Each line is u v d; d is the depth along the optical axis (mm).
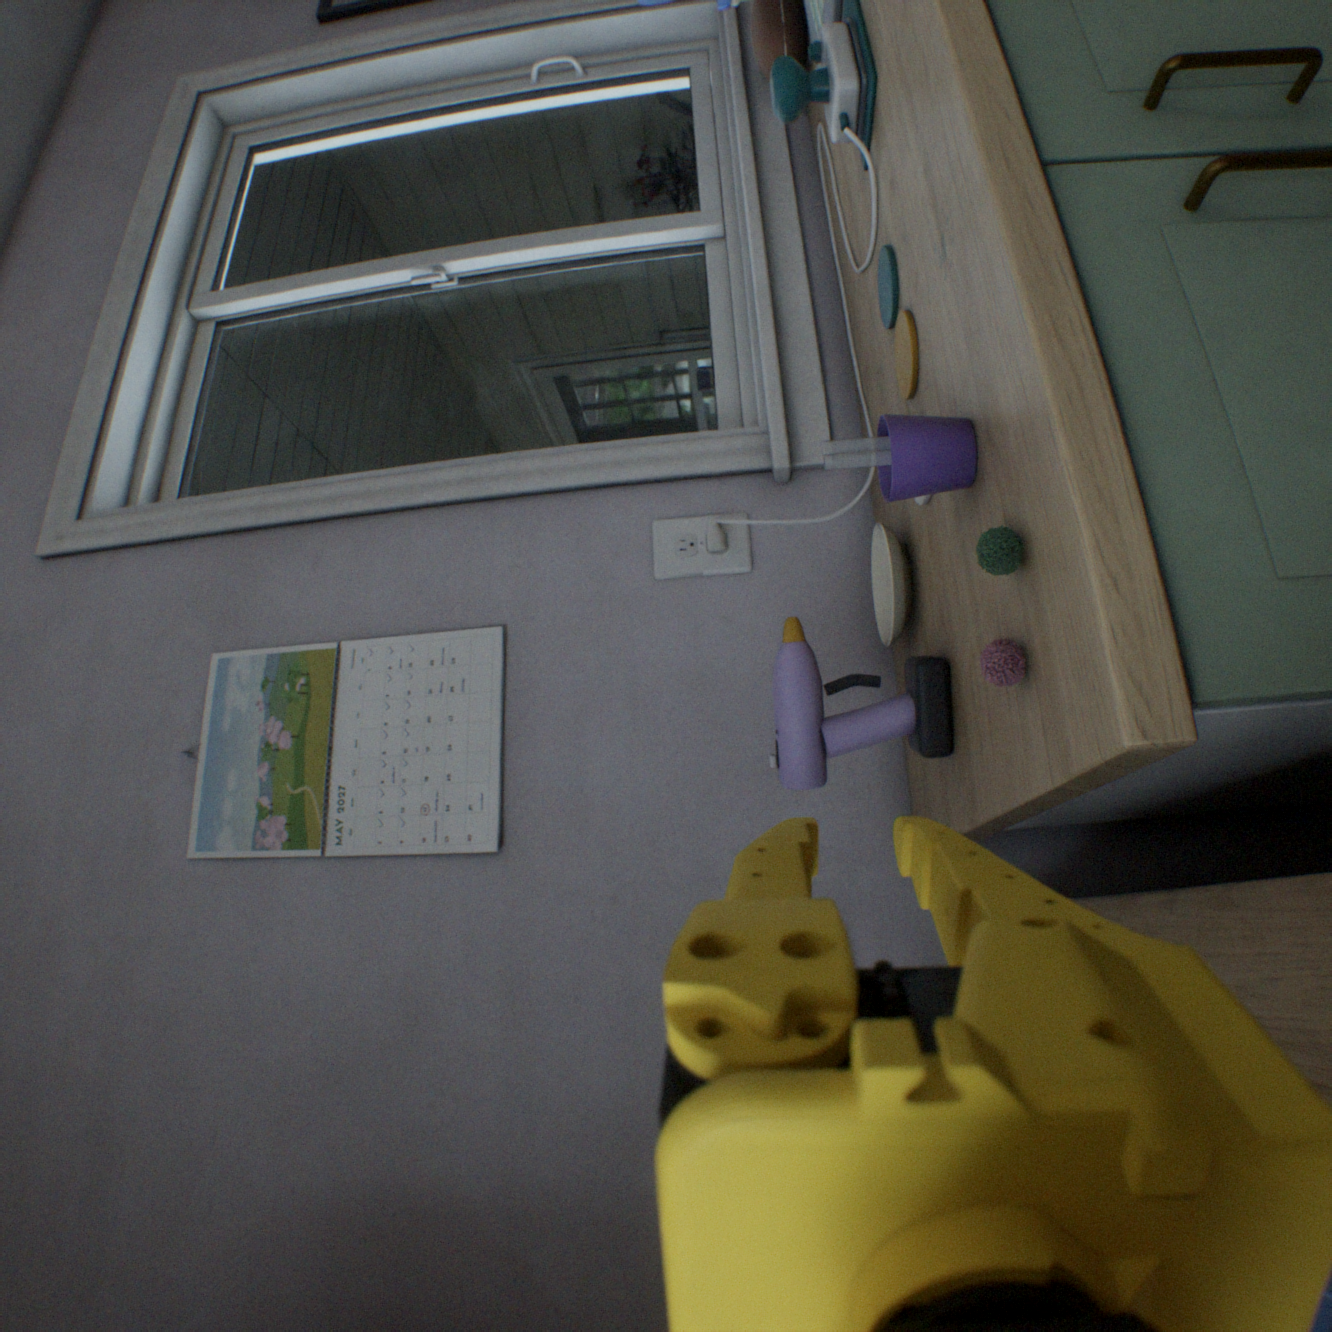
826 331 1115
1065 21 500
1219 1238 65
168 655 1086
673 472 1055
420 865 953
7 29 1419
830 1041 76
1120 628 358
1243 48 475
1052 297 417
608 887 921
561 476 1073
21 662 1117
